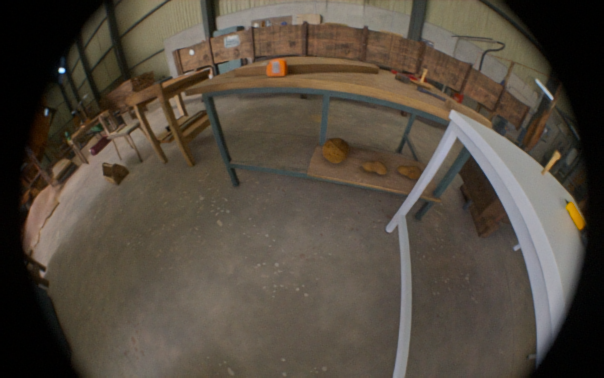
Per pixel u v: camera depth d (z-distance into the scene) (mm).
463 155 605
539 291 79
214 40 1823
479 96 1514
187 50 1928
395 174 978
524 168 222
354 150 1122
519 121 1314
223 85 580
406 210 803
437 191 835
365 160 1053
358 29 1501
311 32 1672
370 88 496
